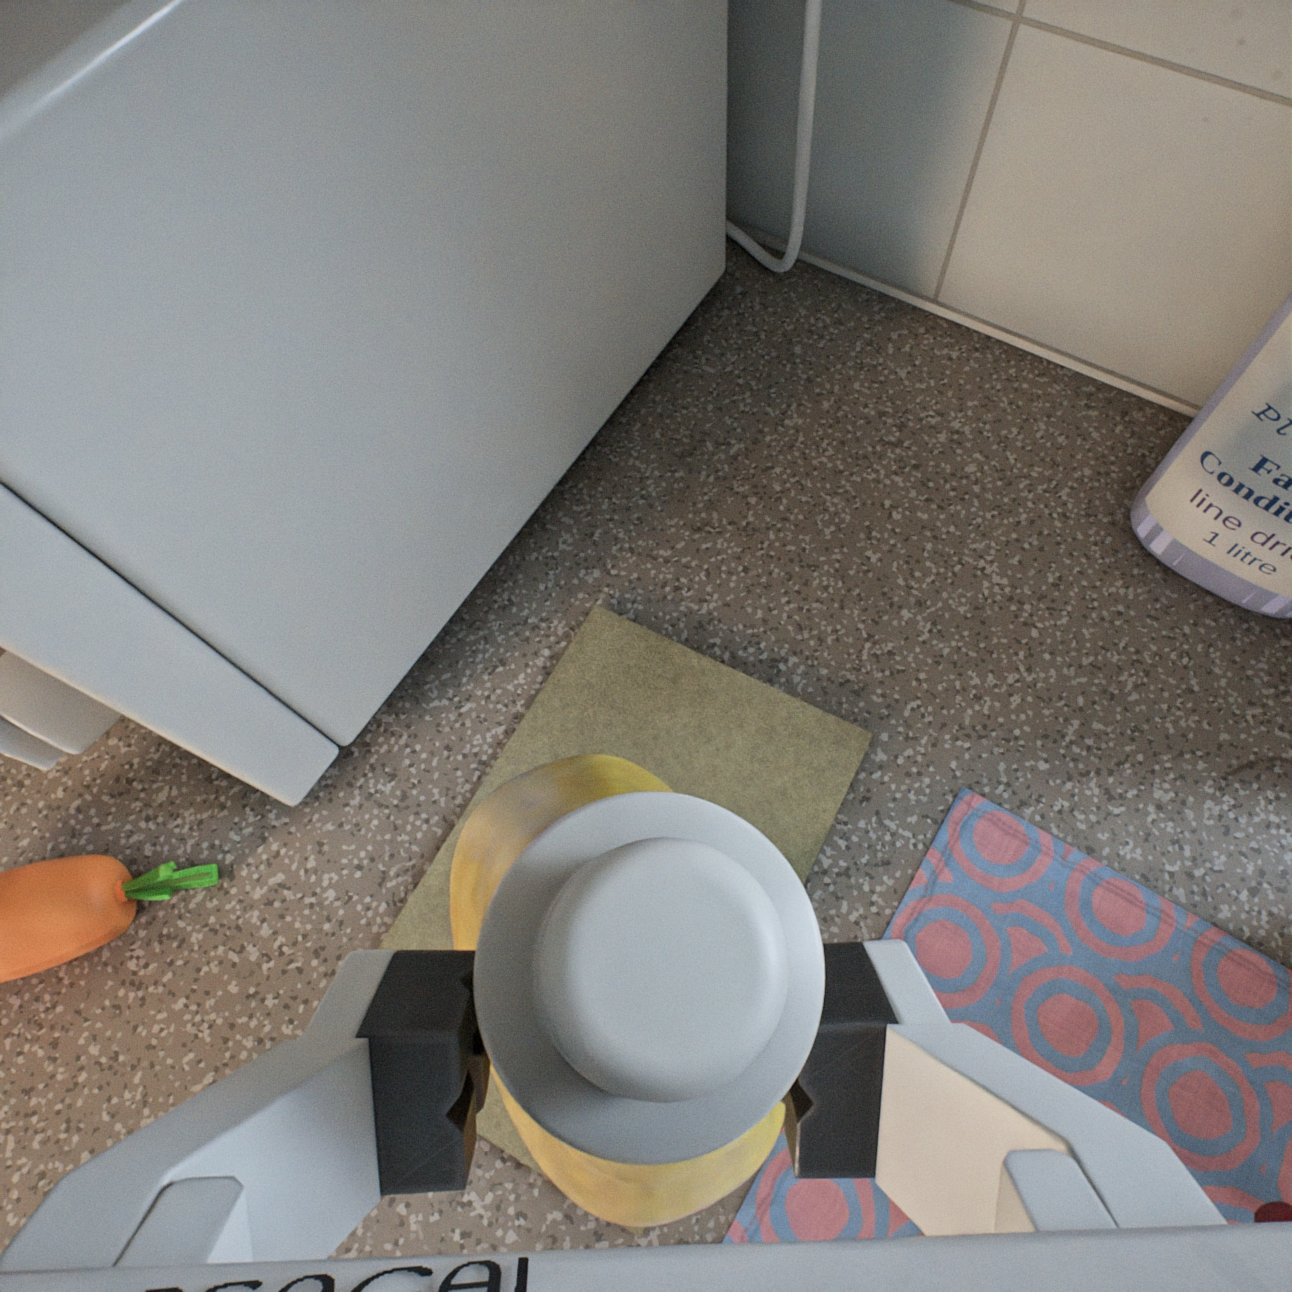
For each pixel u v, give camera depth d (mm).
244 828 383
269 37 202
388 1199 324
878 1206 317
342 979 90
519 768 385
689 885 63
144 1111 339
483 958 74
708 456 454
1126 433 451
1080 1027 338
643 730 390
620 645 407
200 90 194
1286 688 392
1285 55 316
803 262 507
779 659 406
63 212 182
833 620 413
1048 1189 64
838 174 455
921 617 412
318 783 390
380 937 362
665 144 370
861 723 392
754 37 419
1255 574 385
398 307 279
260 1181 72
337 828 381
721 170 425
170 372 221
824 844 371
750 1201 318
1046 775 380
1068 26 345
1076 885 360
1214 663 398
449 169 270
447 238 284
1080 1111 72
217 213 211
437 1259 51
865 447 453
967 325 482
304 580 303
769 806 374
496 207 297
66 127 175
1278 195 354
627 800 80
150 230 199
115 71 178
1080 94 363
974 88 384
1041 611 411
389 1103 84
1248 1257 51
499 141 283
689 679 399
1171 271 402
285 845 379
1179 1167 66
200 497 247
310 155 226
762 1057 73
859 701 396
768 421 462
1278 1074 329
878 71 400
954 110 396
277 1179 74
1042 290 446
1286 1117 323
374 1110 84
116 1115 338
